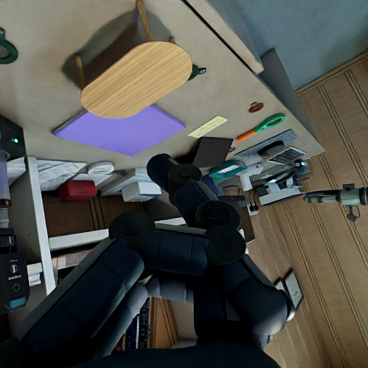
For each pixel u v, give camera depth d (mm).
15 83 327
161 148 688
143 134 553
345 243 1995
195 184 127
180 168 137
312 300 2130
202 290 87
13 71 308
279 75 1552
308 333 1953
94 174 691
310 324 2058
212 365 59
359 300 1928
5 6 234
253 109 613
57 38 282
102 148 562
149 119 497
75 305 69
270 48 1577
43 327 64
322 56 1828
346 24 1553
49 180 659
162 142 650
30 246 498
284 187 1906
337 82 2051
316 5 1333
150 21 296
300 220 2206
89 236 562
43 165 572
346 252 1989
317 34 1570
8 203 363
